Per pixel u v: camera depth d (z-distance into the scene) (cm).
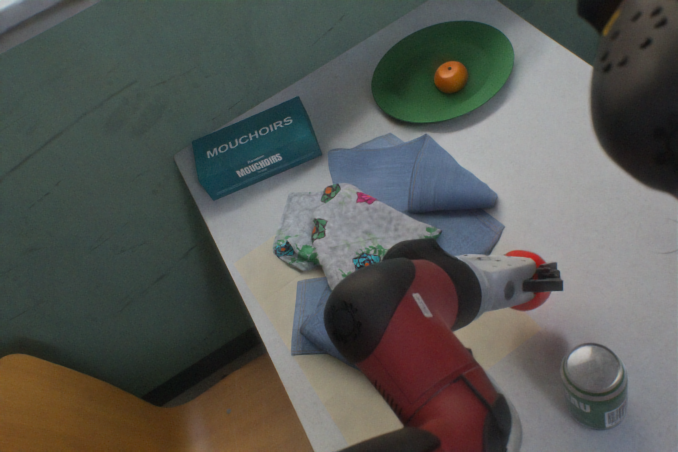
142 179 138.5
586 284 91.3
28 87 117.1
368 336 57.1
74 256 143.7
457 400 53.5
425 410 54.5
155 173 138.9
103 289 153.1
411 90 123.2
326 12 132.5
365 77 130.5
